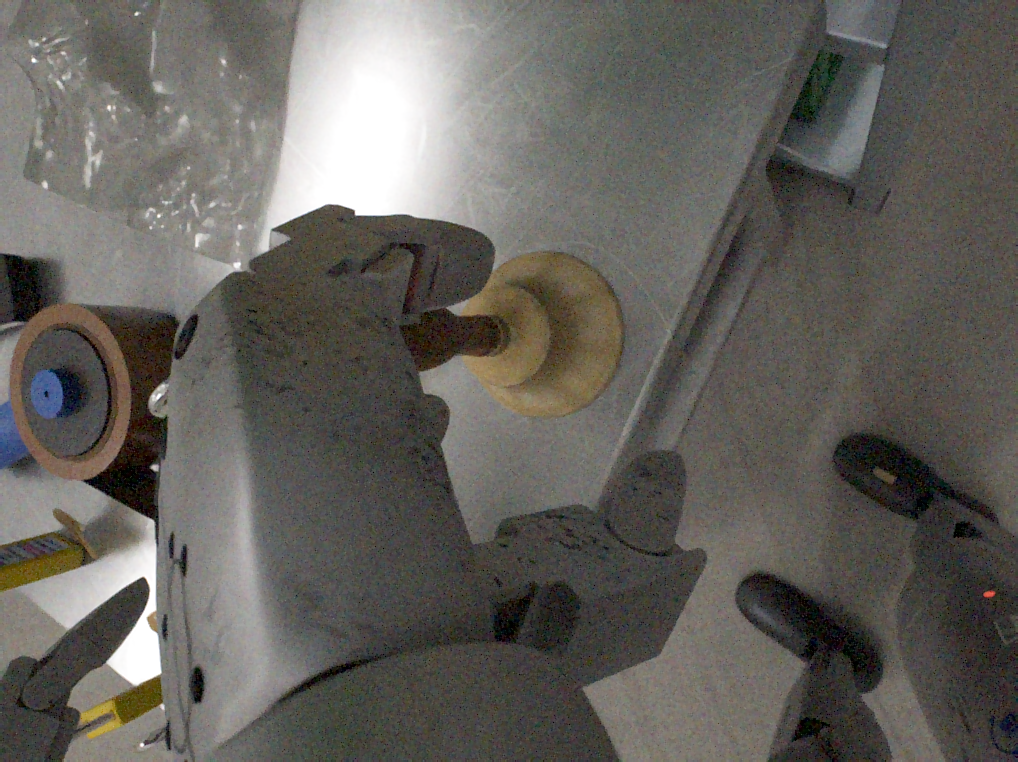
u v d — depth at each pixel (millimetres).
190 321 124
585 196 350
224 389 105
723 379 1024
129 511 489
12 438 468
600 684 1128
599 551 136
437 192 381
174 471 117
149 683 433
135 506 416
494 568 123
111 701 412
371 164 396
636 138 338
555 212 356
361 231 173
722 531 1039
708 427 1037
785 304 985
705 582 1053
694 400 846
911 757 962
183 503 105
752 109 317
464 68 370
